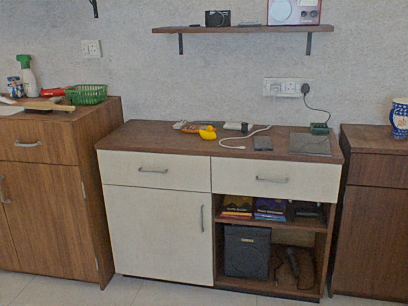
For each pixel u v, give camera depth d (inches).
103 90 69.72
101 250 68.46
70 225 64.47
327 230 58.53
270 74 64.90
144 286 71.29
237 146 57.77
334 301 66.60
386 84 61.47
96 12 66.99
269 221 60.93
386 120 63.78
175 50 66.84
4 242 69.86
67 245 66.58
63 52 71.75
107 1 65.96
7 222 67.54
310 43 61.32
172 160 58.24
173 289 70.35
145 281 72.60
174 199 61.13
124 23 66.88
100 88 65.84
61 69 73.31
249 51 64.11
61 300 68.31
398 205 56.58
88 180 62.17
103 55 70.22
